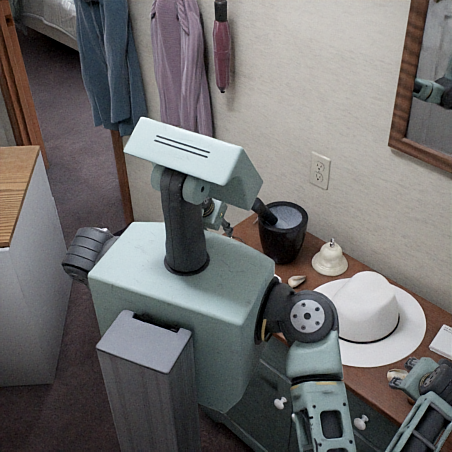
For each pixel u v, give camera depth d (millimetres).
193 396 1057
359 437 1599
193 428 1106
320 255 1806
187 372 992
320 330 986
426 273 1708
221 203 1641
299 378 978
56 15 4576
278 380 1775
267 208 1738
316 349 979
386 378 1511
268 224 1756
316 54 1624
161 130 927
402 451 973
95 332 2710
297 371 972
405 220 1671
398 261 1766
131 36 2129
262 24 1715
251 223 1998
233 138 2061
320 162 1800
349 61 1556
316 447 920
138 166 2647
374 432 1546
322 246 1810
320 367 966
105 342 955
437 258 1652
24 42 5298
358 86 1572
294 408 997
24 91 3381
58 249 2710
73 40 4613
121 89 2229
